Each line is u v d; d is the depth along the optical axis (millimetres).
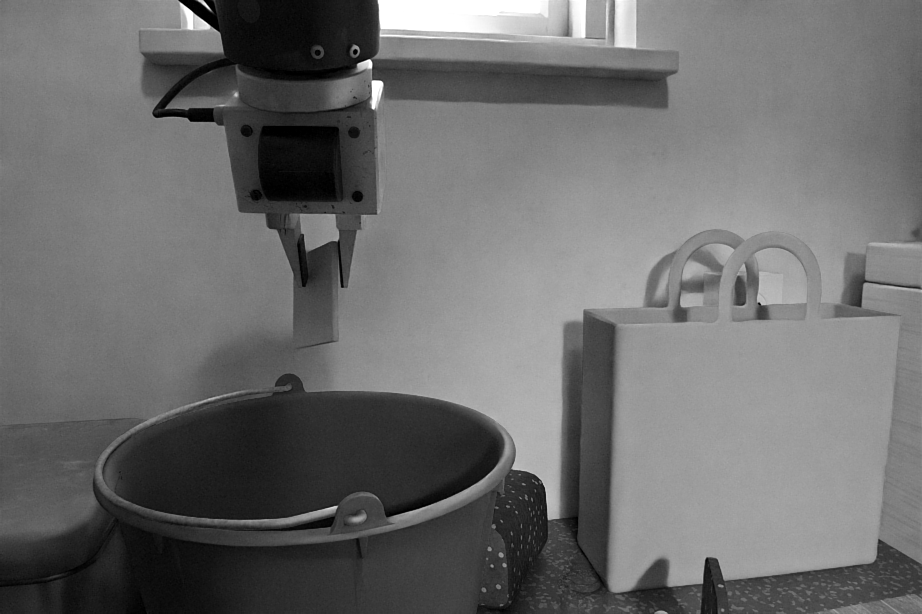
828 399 639
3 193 639
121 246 668
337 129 330
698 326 608
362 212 360
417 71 701
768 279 770
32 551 405
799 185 808
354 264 717
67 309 666
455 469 496
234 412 508
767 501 645
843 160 815
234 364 706
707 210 788
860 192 827
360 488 540
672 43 751
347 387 734
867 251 776
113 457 392
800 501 651
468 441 485
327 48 300
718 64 765
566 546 729
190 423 478
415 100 705
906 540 726
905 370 725
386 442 536
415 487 524
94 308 671
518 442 782
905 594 614
